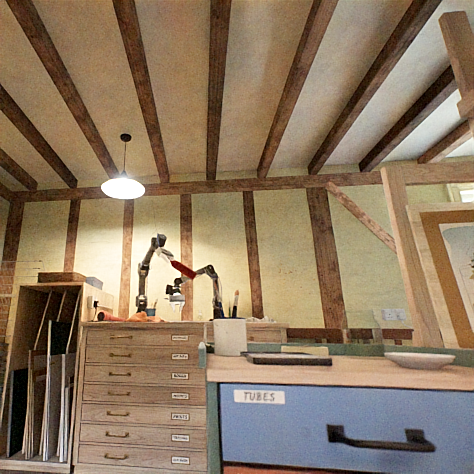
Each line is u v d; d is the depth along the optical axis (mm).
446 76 1757
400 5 1433
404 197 861
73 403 1805
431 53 1670
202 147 2510
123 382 1716
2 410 1851
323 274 2489
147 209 2874
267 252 2609
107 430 1649
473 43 933
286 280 2524
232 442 423
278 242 2619
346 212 2608
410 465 389
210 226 2743
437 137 2360
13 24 1534
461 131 2202
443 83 1778
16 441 1877
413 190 2580
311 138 2376
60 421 1882
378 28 1536
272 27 1530
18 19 1410
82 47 1647
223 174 2864
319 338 2321
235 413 432
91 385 1724
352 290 2432
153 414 1639
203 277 2627
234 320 734
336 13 1465
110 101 2025
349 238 2545
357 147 2484
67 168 2827
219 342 735
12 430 1852
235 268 2610
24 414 1989
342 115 2079
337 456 402
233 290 2562
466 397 400
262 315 2468
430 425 397
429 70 1774
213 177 2809
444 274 751
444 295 736
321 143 2437
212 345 783
